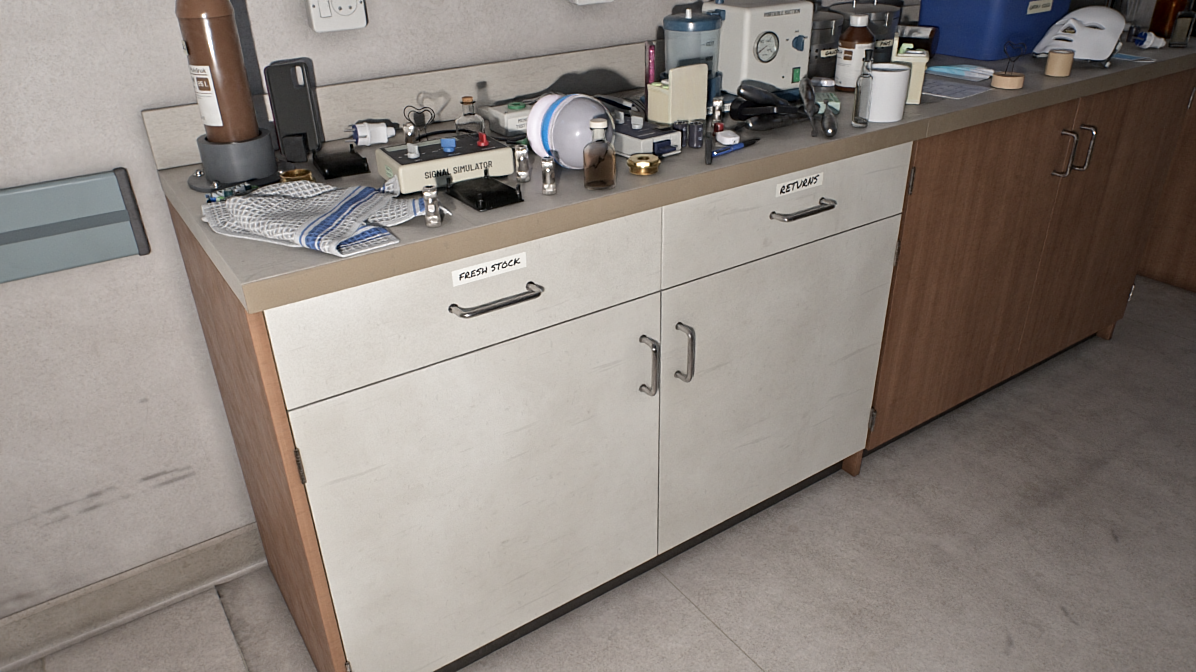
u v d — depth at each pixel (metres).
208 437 1.681
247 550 1.828
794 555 1.842
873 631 1.650
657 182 1.309
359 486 1.228
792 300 1.638
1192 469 2.077
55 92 1.320
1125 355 2.579
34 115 1.316
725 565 1.819
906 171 1.688
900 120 1.616
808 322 1.695
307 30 1.495
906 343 1.940
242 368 1.220
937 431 2.245
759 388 1.687
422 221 1.177
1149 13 2.799
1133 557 1.813
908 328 1.920
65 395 1.499
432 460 1.286
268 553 1.757
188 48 1.253
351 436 1.187
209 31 1.238
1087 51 1.990
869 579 1.773
